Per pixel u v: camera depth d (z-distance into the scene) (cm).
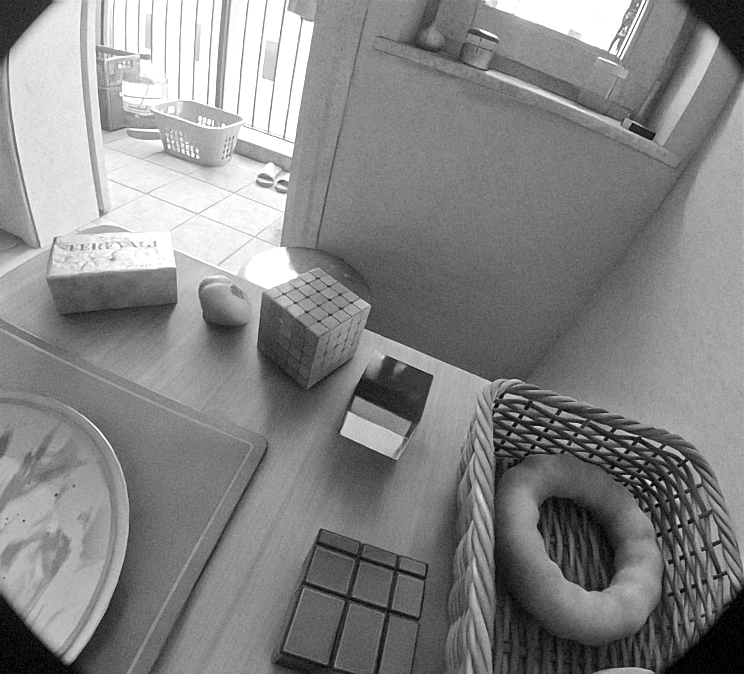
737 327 41.8
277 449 27.2
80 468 20.9
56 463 20.9
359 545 18.5
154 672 16.3
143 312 33.0
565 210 77.2
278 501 24.6
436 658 20.1
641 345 60.7
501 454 30.6
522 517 23.7
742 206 47.0
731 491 33.9
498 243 85.7
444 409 33.7
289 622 15.4
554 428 28.5
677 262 58.9
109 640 16.3
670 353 52.7
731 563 20.5
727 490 34.5
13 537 17.7
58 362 26.6
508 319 96.3
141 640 16.8
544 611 20.5
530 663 20.1
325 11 67.3
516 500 24.4
